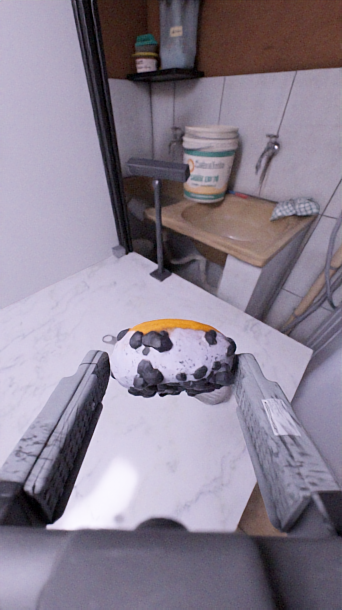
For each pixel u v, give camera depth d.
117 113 1.089
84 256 0.704
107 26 0.891
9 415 0.384
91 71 0.450
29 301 0.608
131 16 0.931
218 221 1.120
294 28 0.683
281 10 0.682
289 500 0.063
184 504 0.300
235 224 1.111
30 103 0.424
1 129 0.411
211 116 1.000
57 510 0.071
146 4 0.948
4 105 0.398
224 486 0.314
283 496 0.068
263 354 0.484
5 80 0.383
